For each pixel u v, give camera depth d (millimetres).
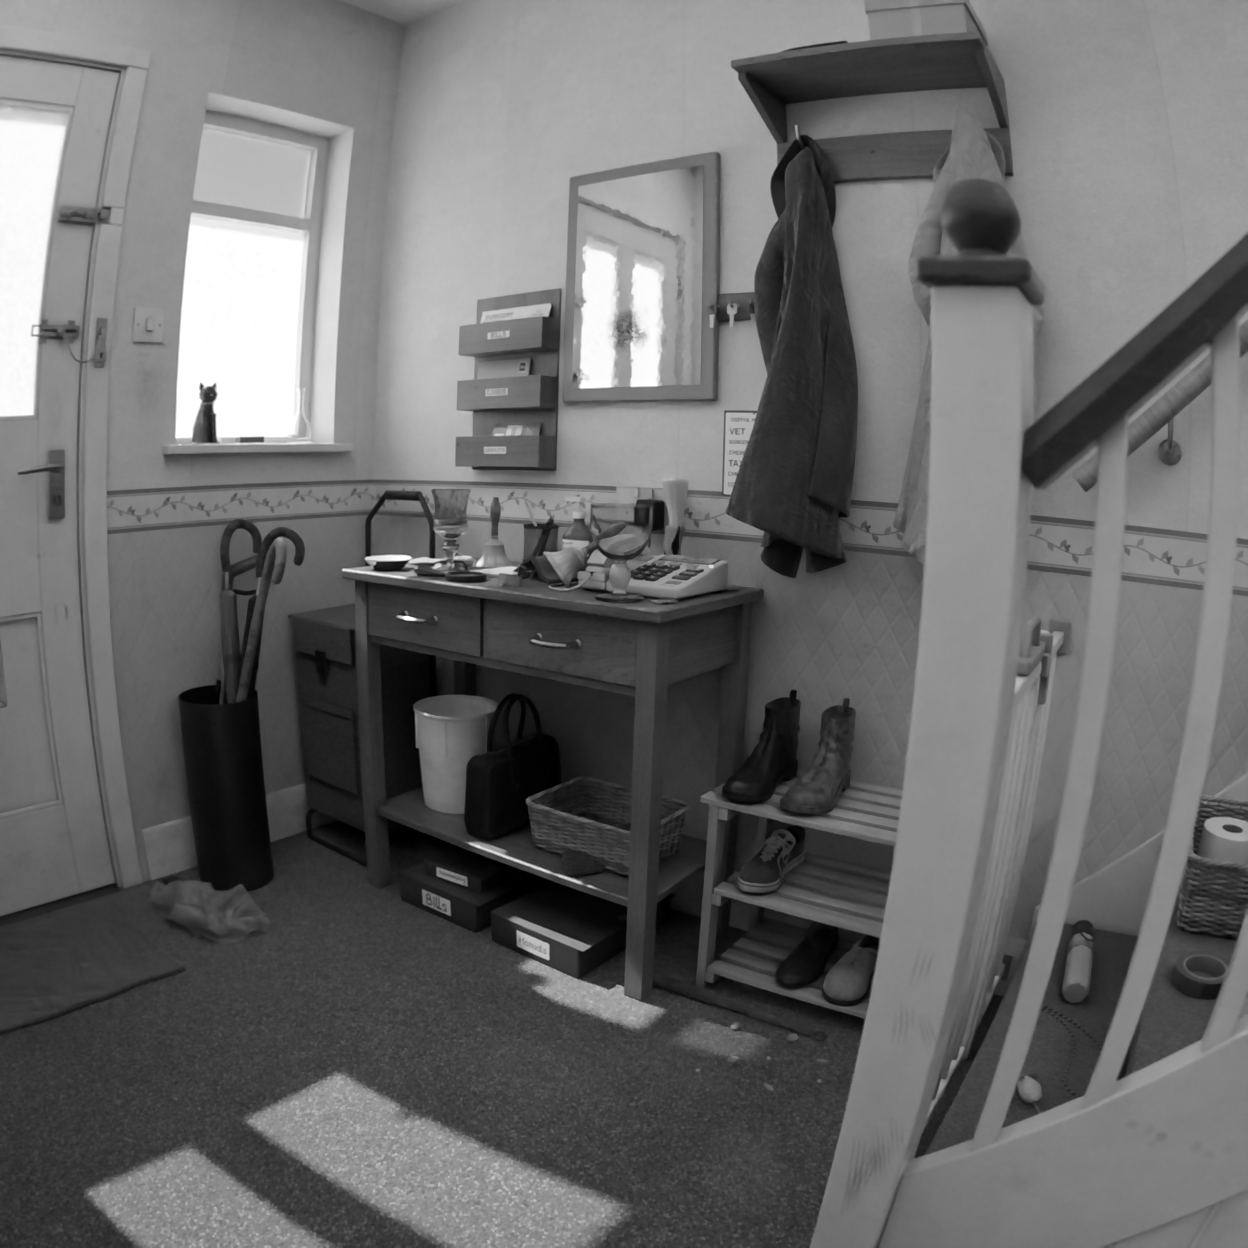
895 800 1630
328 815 2301
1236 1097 639
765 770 1666
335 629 2137
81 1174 961
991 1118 814
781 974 1614
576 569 1722
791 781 1743
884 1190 866
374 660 2015
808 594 1792
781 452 1580
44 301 1607
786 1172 1153
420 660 2265
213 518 2077
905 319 1597
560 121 1989
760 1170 1162
